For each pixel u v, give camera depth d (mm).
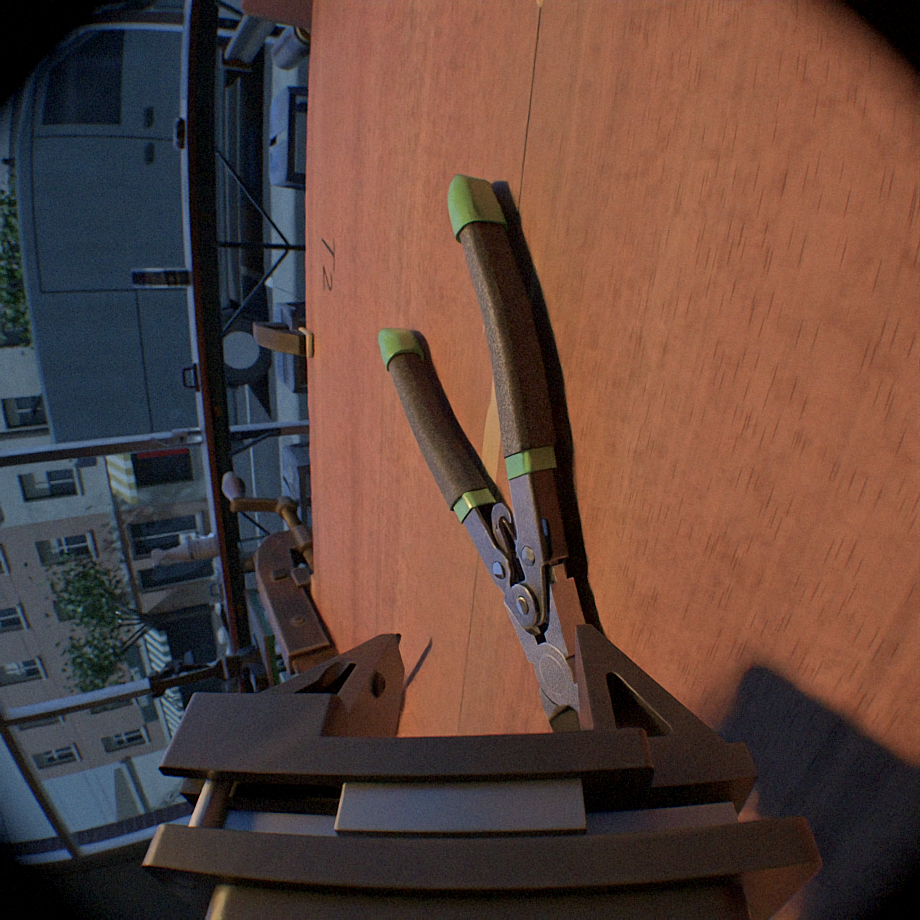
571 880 67
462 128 235
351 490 452
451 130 243
